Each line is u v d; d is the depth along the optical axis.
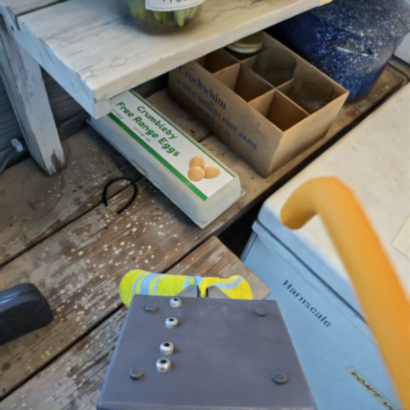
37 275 0.529
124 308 0.521
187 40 0.339
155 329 0.185
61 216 0.588
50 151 0.586
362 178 0.639
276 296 0.733
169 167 0.582
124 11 0.354
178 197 0.580
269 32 0.995
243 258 0.750
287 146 0.641
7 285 0.514
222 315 0.201
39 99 0.501
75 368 0.468
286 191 0.600
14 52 0.427
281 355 0.170
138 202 0.622
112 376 0.150
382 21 0.682
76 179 0.631
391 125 0.732
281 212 0.083
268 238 0.635
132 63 0.310
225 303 0.214
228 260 0.584
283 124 0.709
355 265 0.052
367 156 0.671
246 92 0.741
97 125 0.648
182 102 0.758
